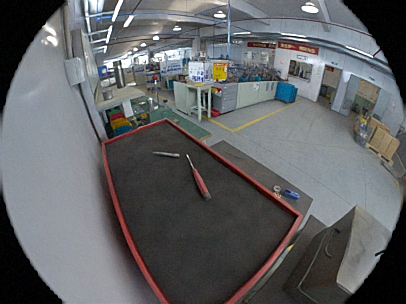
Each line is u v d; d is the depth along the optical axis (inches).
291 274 12.40
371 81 103.41
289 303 9.06
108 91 22.08
